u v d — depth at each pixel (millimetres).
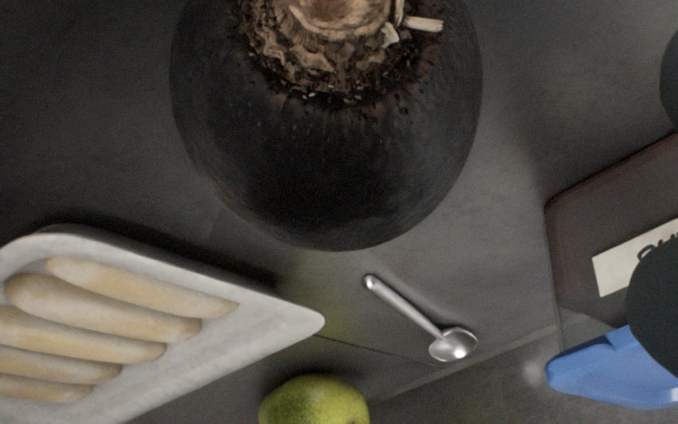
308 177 181
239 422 631
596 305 378
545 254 429
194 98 183
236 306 406
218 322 439
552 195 371
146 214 334
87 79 256
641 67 293
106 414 506
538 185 360
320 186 184
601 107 312
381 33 163
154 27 240
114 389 498
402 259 409
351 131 174
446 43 179
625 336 317
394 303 437
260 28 165
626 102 312
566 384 351
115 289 357
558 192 369
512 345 552
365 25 159
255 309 427
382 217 199
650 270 130
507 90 294
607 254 338
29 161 290
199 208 336
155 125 282
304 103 170
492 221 385
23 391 455
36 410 522
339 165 180
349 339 501
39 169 295
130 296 365
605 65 289
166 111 276
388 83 176
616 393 380
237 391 561
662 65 123
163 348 445
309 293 430
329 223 196
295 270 402
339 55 167
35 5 226
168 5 233
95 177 305
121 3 230
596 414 504
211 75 175
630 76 297
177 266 337
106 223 336
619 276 331
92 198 317
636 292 132
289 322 412
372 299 449
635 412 487
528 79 289
